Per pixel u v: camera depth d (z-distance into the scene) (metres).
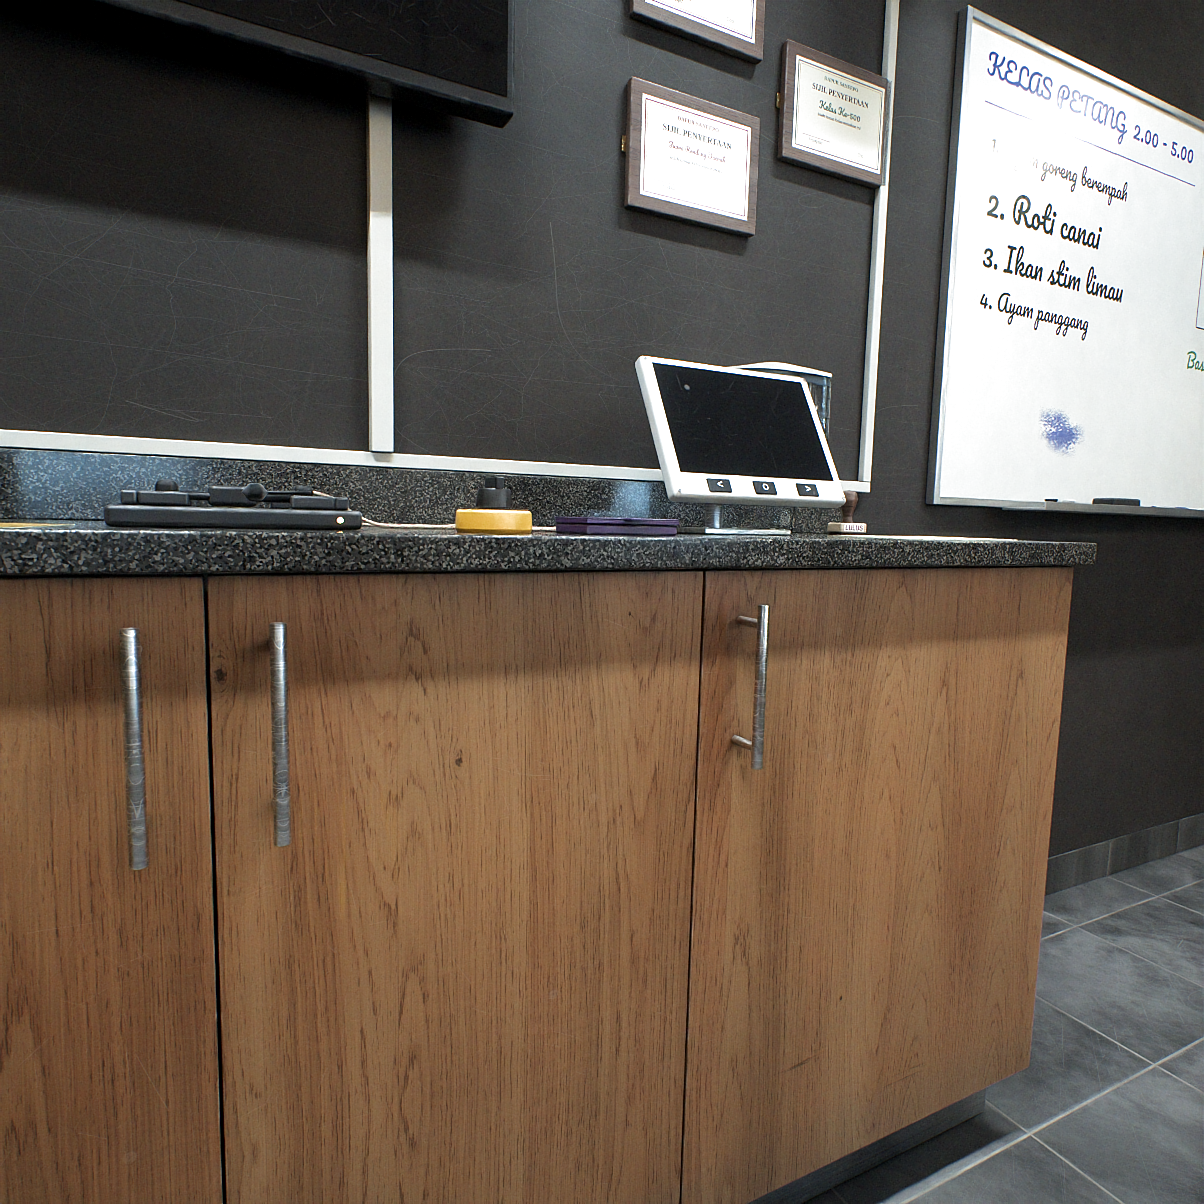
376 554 0.609
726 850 0.832
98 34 0.890
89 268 0.910
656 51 1.215
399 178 1.059
